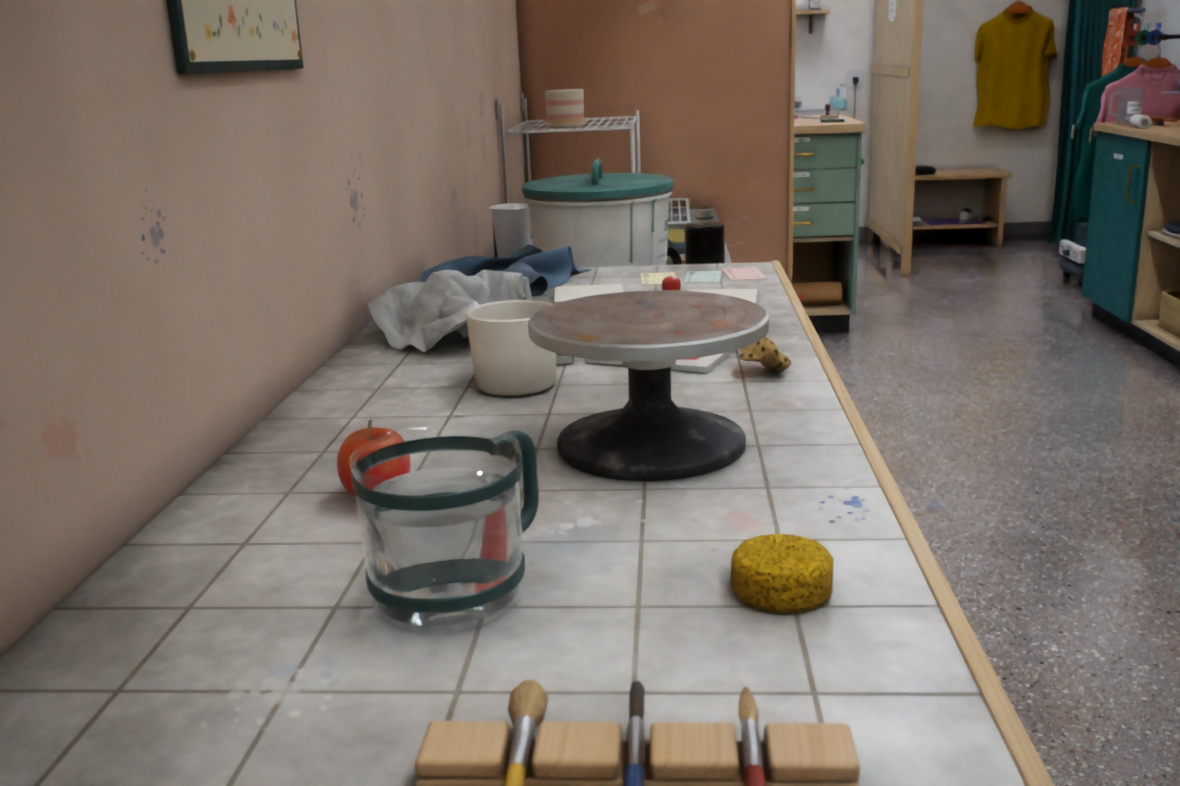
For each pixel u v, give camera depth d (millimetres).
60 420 755
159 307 904
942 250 6758
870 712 587
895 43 6143
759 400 1113
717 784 514
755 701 556
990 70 6717
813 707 593
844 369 4380
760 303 1533
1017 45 6655
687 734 533
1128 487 3130
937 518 2981
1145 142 4360
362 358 1336
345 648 674
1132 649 2309
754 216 3198
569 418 1082
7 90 701
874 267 6336
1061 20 6666
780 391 1139
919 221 6805
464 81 2268
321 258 1323
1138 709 2104
